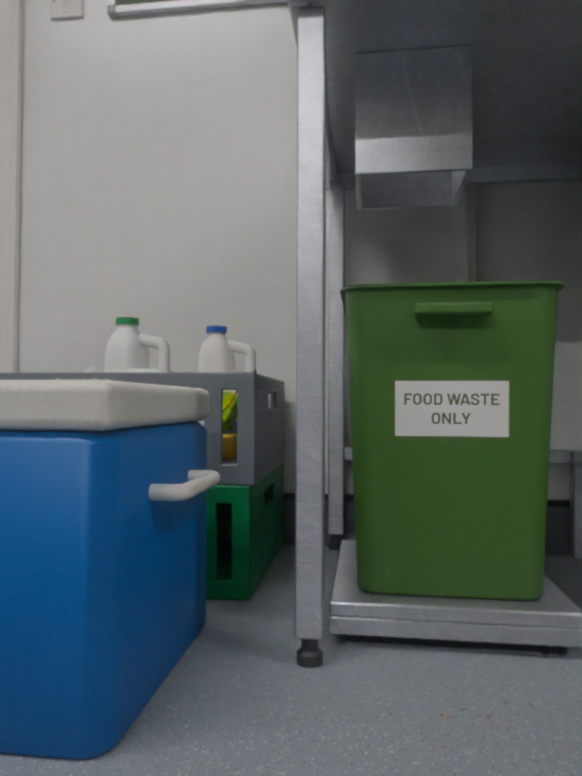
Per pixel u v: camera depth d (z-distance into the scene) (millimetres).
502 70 965
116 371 1107
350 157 1309
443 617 784
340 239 1350
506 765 542
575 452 1264
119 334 1123
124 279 1486
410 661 760
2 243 1510
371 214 1410
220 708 641
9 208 1510
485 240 1374
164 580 695
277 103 1447
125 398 583
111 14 1493
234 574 989
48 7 1533
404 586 823
